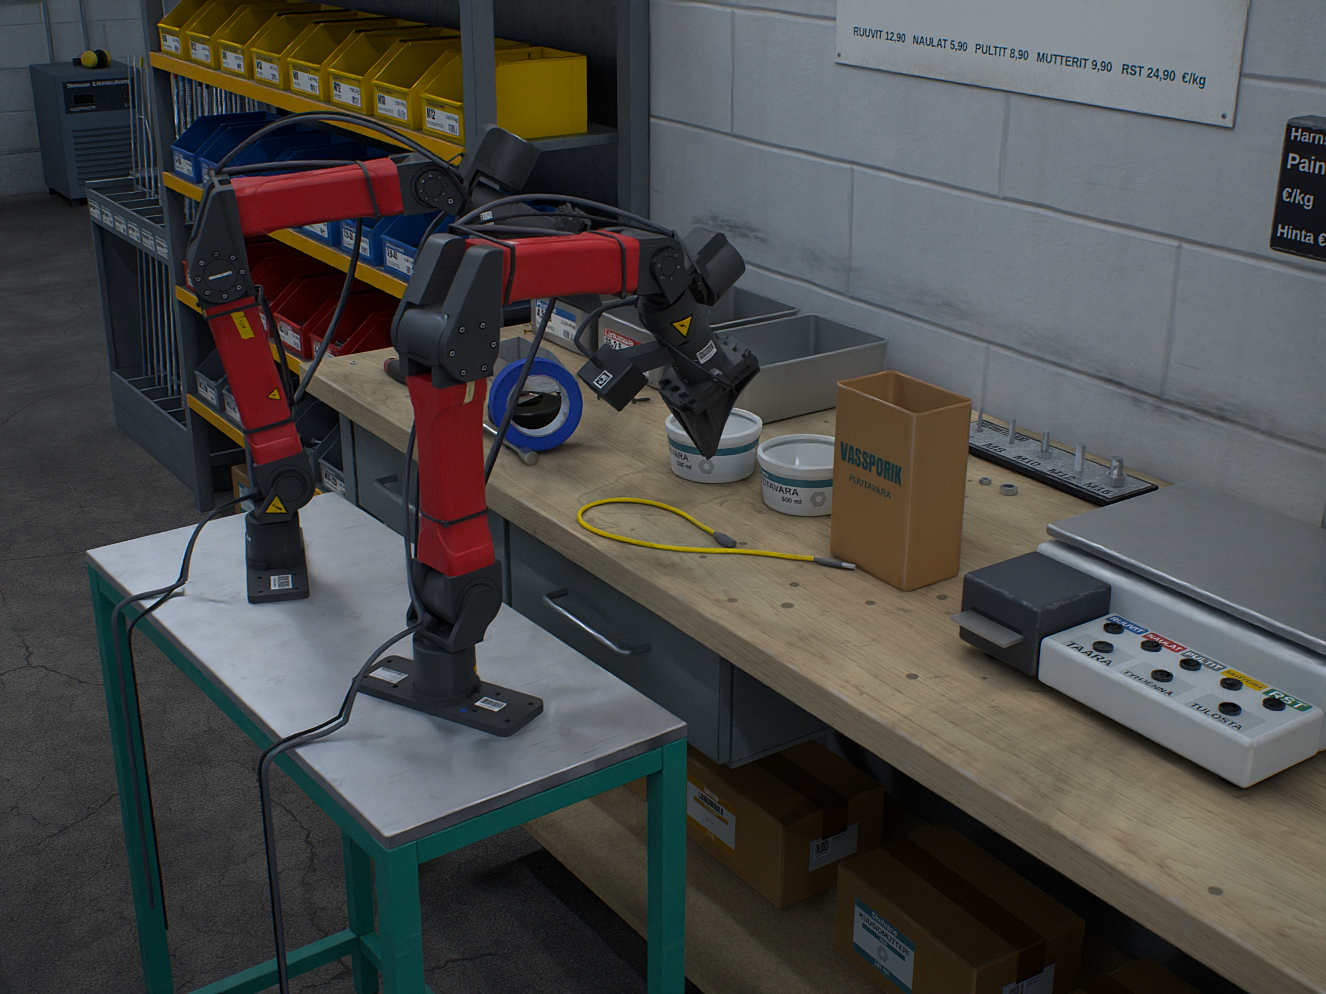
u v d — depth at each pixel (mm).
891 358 2449
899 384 1813
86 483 4497
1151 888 1264
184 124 4287
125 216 4428
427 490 1596
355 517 2132
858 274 2471
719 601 1730
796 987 2185
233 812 2987
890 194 2377
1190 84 1912
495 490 2043
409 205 1850
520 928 2674
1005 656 1570
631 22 2751
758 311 2573
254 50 3366
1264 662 1445
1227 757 1373
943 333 2346
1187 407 2018
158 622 1854
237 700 1695
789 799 2353
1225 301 1940
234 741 3221
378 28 3175
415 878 1488
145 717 3306
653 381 2388
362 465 2493
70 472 4574
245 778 3095
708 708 1822
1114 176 2037
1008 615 1555
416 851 1481
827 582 1776
